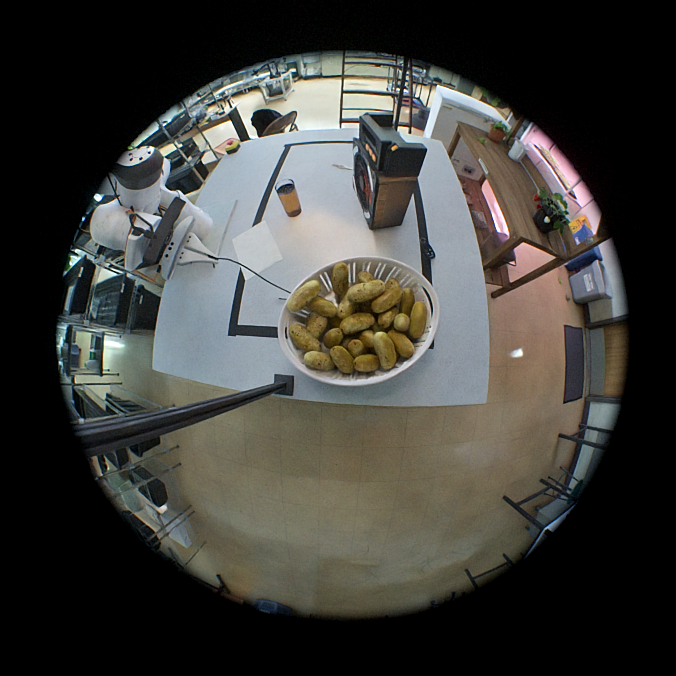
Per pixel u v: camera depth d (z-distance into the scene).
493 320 1.379
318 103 1.937
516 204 0.610
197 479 1.283
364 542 1.173
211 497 1.257
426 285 0.480
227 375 0.577
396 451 1.290
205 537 1.169
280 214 0.644
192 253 0.298
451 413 1.307
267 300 0.602
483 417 1.288
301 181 0.664
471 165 1.225
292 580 1.080
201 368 0.583
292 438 1.327
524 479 1.158
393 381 0.560
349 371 0.497
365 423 1.326
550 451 1.171
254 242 0.631
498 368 1.330
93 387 1.441
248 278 0.614
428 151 0.682
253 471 1.296
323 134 0.717
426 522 1.179
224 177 0.701
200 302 0.613
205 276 0.625
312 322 0.512
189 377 0.581
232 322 0.598
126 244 0.185
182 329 0.604
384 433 1.312
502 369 1.327
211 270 0.627
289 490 1.270
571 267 1.335
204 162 1.655
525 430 1.240
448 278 0.592
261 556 1.147
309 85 2.199
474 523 1.132
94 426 0.059
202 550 1.125
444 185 0.646
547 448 1.182
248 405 1.365
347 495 1.254
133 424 0.096
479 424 1.282
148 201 0.207
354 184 0.600
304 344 0.478
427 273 0.596
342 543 1.177
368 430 1.319
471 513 1.158
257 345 0.586
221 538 1.177
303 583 1.071
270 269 0.615
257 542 1.181
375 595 1.000
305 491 1.267
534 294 1.392
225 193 0.680
